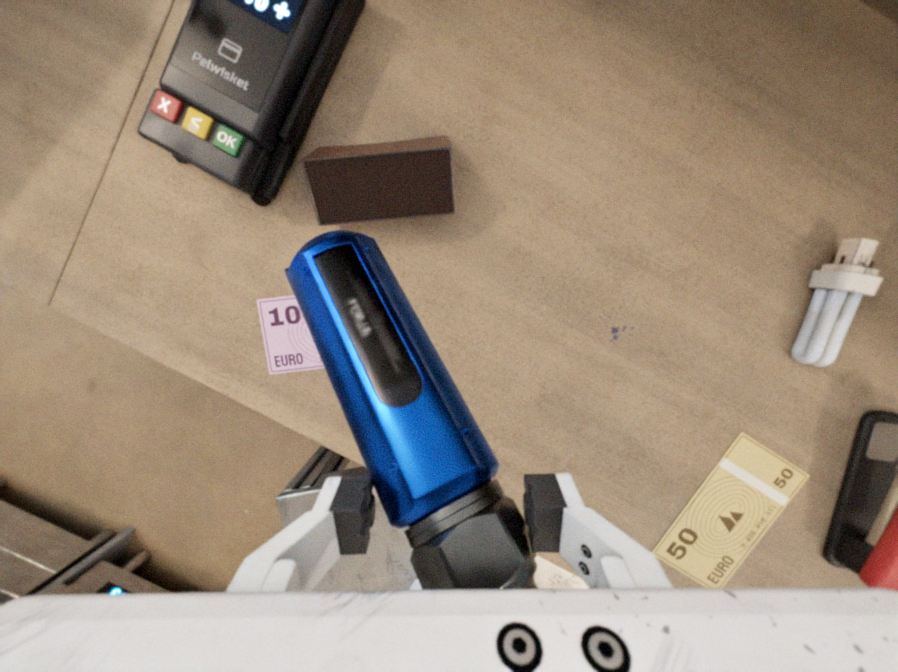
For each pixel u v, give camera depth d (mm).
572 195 320
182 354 338
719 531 354
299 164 319
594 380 339
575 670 64
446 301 331
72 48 309
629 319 332
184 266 329
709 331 333
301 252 149
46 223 325
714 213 321
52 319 1190
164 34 308
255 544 1274
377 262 153
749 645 67
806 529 354
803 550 356
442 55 308
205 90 269
